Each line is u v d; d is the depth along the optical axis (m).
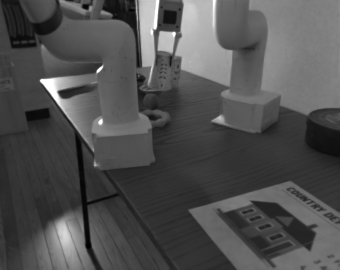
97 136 0.646
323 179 0.625
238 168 0.669
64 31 0.612
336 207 0.546
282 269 0.429
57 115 3.208
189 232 0.497
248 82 0.820
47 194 1.961
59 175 2.159
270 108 0.831
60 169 2.231
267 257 0.447
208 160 0.703
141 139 0.660
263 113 0.807
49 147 2.552
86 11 0.774
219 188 0.604
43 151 2.490
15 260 1.492
